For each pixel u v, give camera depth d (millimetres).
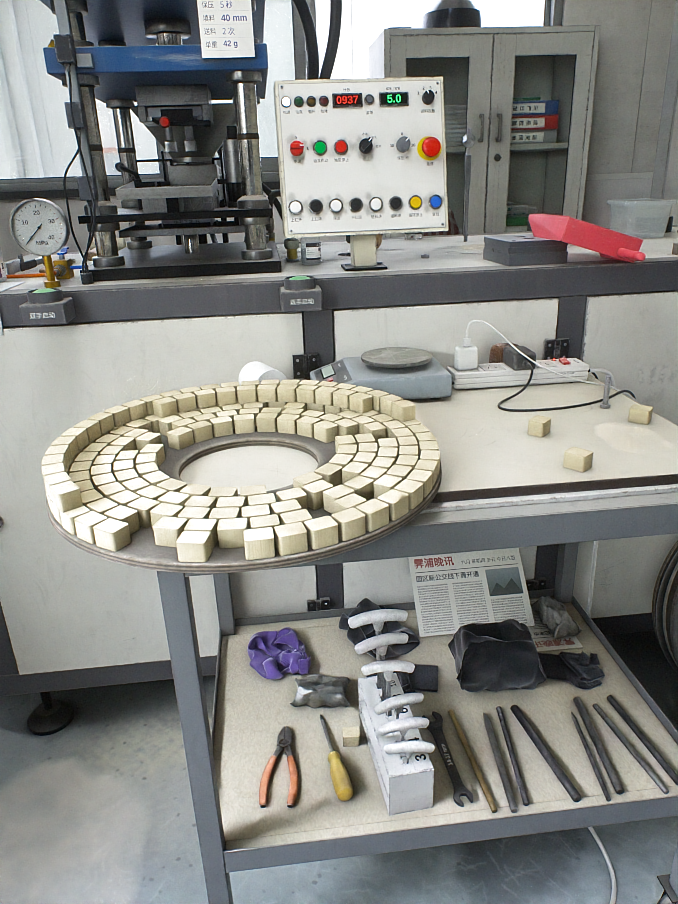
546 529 885
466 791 1140
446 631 1538
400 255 1693
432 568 1594
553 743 1239
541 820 1089
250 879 1341
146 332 1346
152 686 1868
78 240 3070
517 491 906
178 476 942
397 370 1268
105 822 1473
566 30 2609
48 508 862
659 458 972
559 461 975
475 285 1390
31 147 4254
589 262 1433
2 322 1315
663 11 2985
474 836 1086
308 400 1150
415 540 869
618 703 1326
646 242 1780
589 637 1516
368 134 1359
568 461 945
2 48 4044
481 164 2757
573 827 1104
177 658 896
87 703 1815
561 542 895
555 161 3045
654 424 1101
